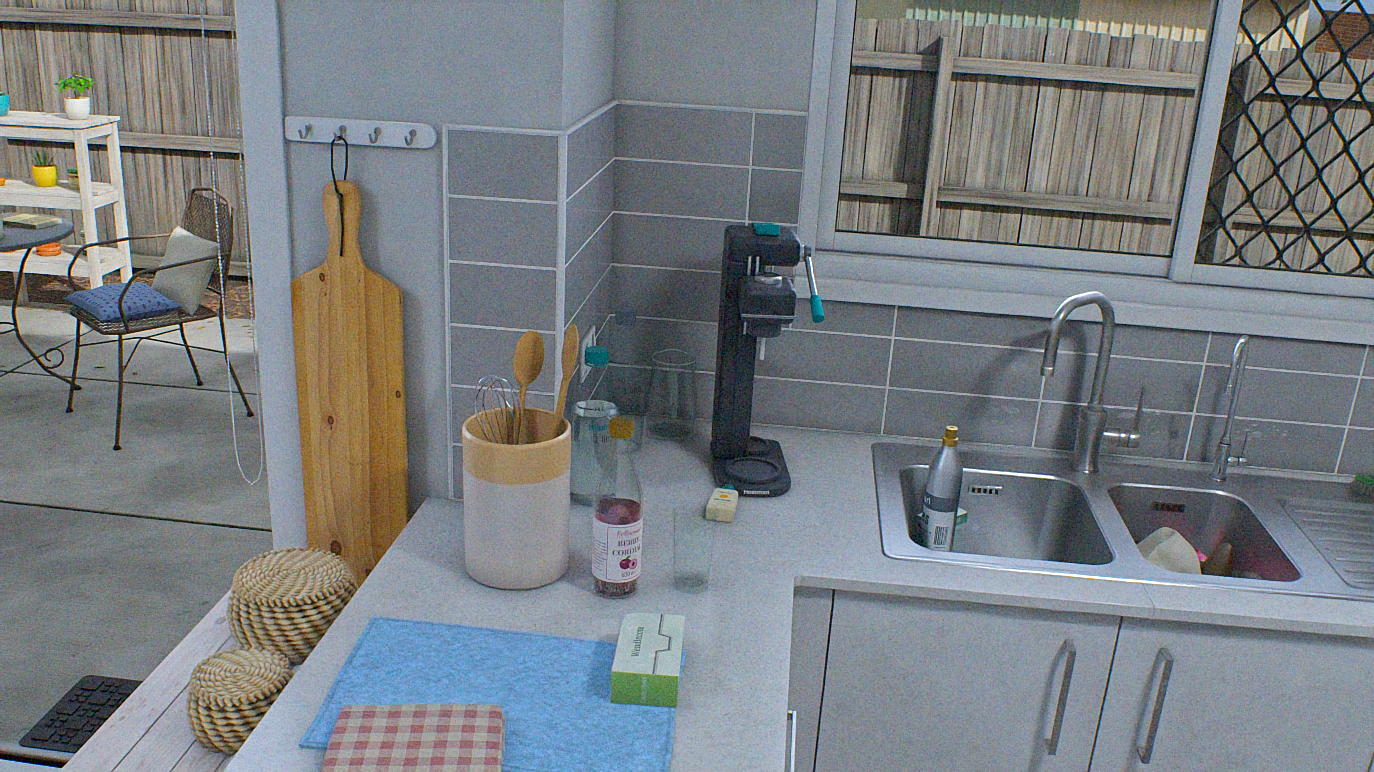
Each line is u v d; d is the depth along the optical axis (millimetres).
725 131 2227
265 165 1844
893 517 2036
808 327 2339
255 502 3941
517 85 1772
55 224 4586
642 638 1536
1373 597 1838
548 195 1816
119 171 5610
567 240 1867
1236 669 1827
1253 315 2219
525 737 1404
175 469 4151
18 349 5264
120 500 3896
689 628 1665
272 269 1902
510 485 1675
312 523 2031
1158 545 2078
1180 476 2272
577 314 2012
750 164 2244
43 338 5426
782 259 2063
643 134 2246
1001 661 1867
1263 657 1815
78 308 4366
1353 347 2233
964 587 1818
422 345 1932
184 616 3246
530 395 1932
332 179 1853
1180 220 2244
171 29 6026
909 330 2319
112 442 4343
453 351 1921
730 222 2285
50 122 5278
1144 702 1864
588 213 2031
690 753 1399
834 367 2361
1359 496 2222
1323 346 2239
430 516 1953
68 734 2713
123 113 6206
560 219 1825
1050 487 2245
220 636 1820
